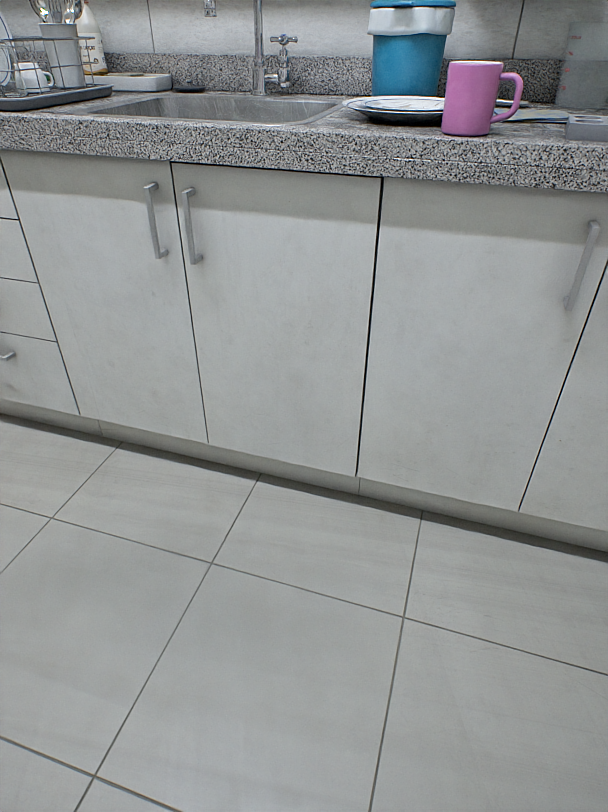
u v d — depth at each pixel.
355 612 1.117
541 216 0.830
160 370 1.278
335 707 0.961
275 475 1.452
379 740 0.917
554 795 0.851
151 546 1.260
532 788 0.859
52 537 1.279
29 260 1.209
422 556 1.235
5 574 1.193
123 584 1.173
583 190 0.772
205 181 0.970
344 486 1.393
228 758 0.894
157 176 0.993
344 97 1.248
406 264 0.941
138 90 1.333
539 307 0.911
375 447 1.205
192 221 1.024
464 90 0.770
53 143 0.995
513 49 1.157
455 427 1.106
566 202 0.809
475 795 0.851
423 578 1.186
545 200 0.816
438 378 1.052
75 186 1.061
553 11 1.100
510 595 1.151
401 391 1.097
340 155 0.848
